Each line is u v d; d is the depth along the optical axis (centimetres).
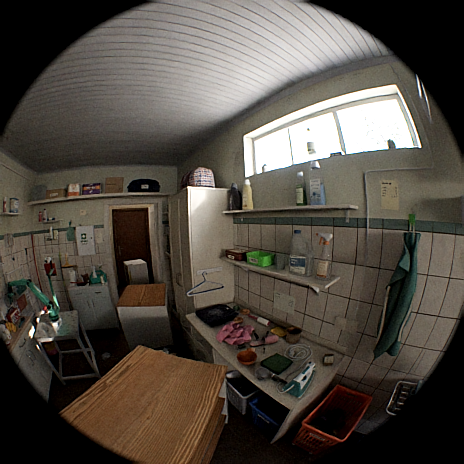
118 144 175.9
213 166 201.8
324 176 94.4
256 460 43.5
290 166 115.0
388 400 36.6
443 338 22.8
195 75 84.4
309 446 41.1
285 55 60.8
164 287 248.9
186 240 162.7
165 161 274.9
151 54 55.0
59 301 198.5
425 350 31.3
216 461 44.1
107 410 36.3
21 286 102.4
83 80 52.8
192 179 169.5
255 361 91.3
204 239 161.5
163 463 16.1
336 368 77.2
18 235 117.2
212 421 62.1
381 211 66.9
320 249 101.9
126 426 31.1
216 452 54.7
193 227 155.2
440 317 29.6
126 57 50.5
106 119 114.3
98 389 47.8
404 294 48.3
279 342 108.7
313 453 34.8
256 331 126.2
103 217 248.2
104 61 45.7
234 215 175.1
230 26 40.4
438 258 37.2
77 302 194.5
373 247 72.2
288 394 59.8
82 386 91.8
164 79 83.4
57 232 196.3
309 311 108.7
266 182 136.2
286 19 30.4
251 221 155.1
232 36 48.6
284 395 59.7
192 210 153.6
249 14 30.6
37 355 69.2
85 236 221.9
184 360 89.9
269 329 127.3
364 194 74.4
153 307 190.0
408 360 39.2
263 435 72.4
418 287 46.7
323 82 74.8
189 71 79.2
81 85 56.5
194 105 124.7
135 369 74.0
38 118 58.5
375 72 40.8
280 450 50.8
